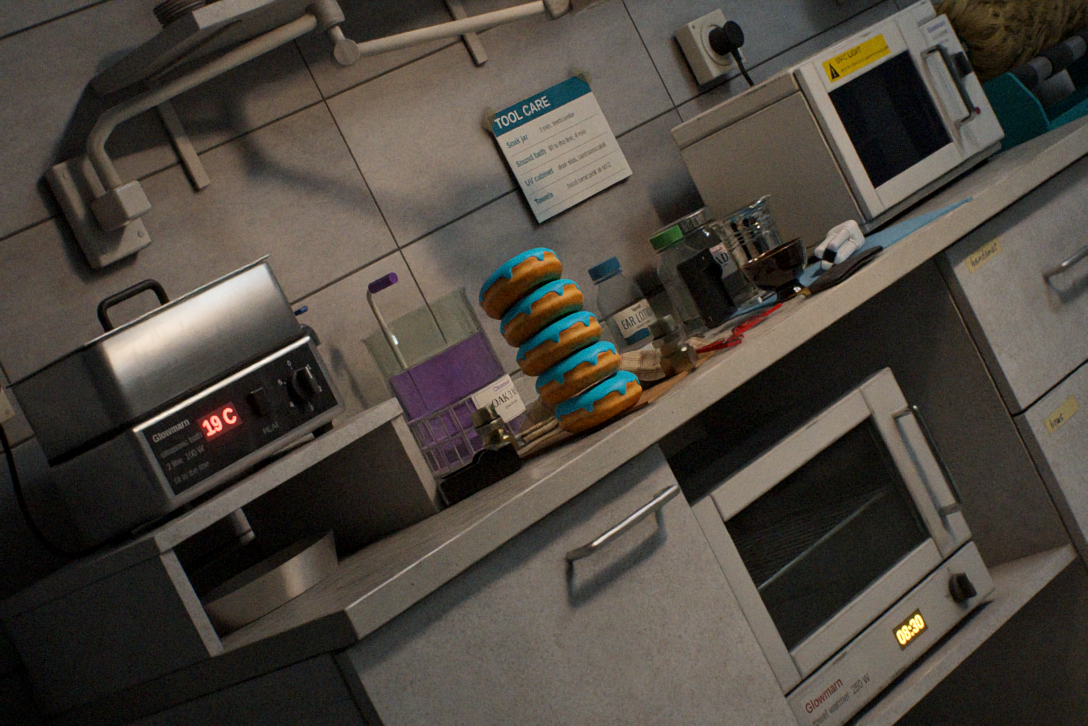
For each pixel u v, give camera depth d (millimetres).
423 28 2995
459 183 3279
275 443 2612
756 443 2963
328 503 2779
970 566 3036
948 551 3013
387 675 2345
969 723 3339
